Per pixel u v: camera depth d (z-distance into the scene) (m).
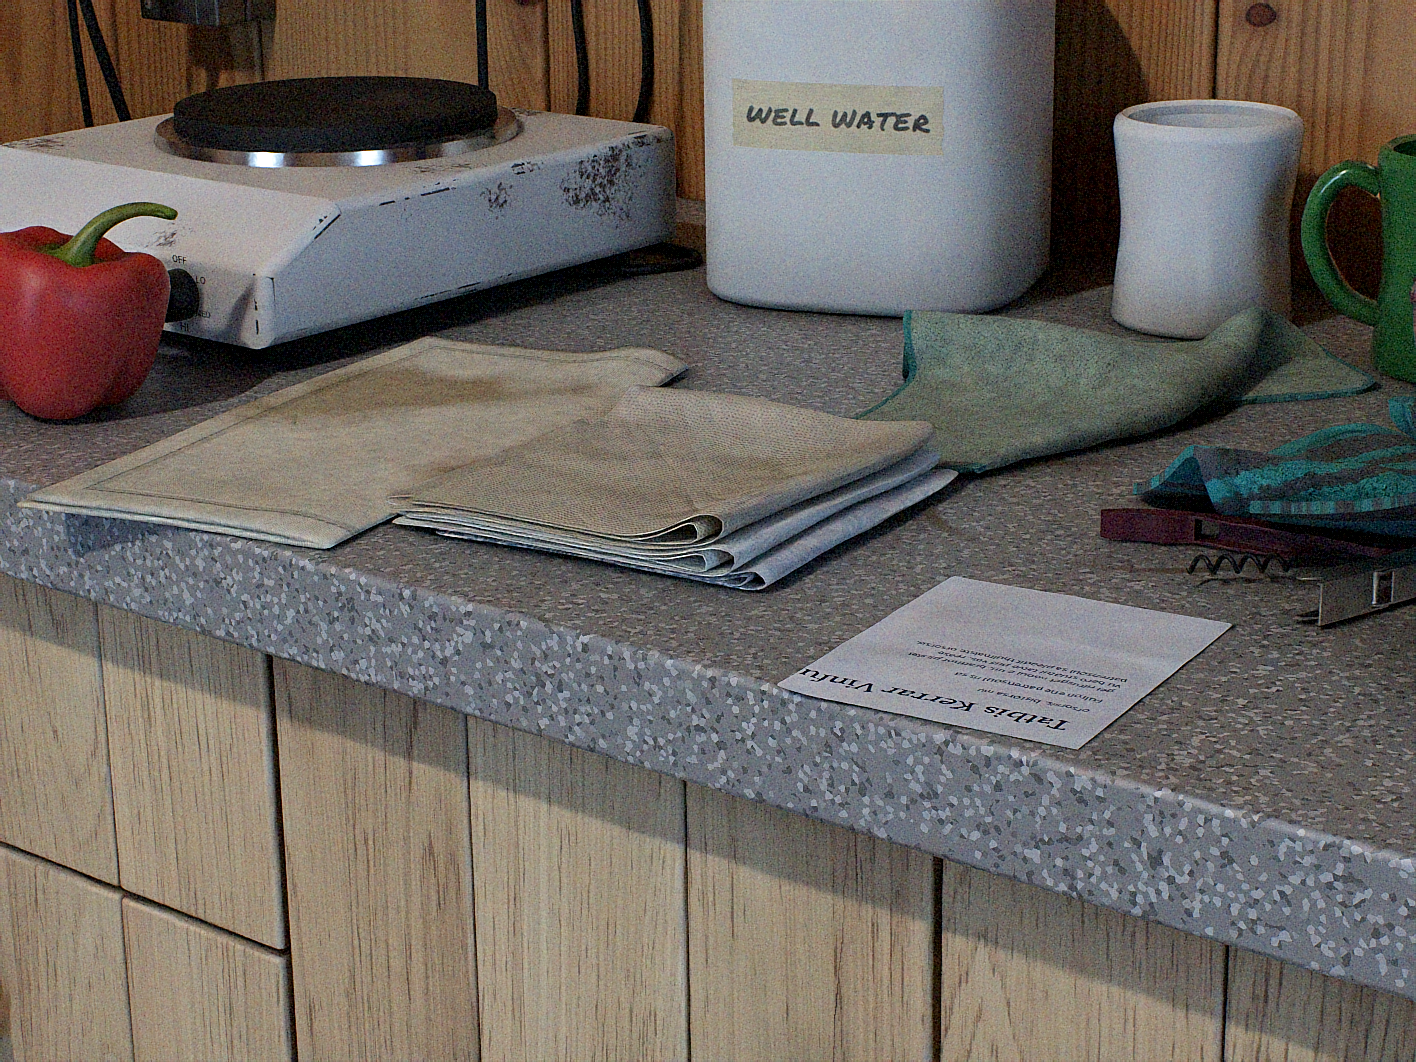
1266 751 0.787
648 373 1.167
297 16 1.713
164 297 1.137
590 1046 0.990
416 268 1.246
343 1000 1.071
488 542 0.976
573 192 1.318
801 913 0.911
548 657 0.898
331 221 1.202
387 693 1.012
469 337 1.255
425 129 1.300
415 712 1.005
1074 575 0.933
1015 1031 0.867
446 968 1.029
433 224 1.250
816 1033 0.920
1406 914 0.723
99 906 1.157
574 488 0.990
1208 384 1.108
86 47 1.844
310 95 1.374
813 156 1.261
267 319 1.185
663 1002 0.961
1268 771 0.773
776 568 0.923
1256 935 0.754
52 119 1.884
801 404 1.140
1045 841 0.791
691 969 0.949
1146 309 1.236
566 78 1.589
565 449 1.038
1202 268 1.221
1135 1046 0.839
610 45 1.563
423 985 1.039
